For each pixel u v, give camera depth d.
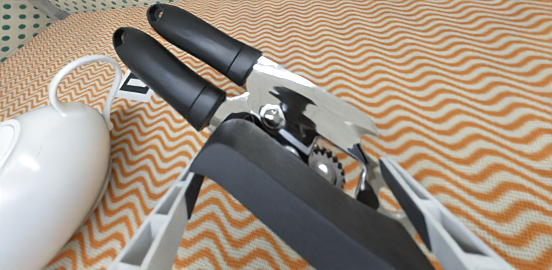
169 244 0.056
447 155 0.160
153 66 0.115
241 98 0.102
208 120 0.102
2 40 0.545
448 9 0.263
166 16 0.136
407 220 0.067
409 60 0.227
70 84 0.377
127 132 0.262
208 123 0.101
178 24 0.127
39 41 0.577
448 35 0.236
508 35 0.216
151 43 0.130
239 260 0.150
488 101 0.178
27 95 0.390
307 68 0.257
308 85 0.094
